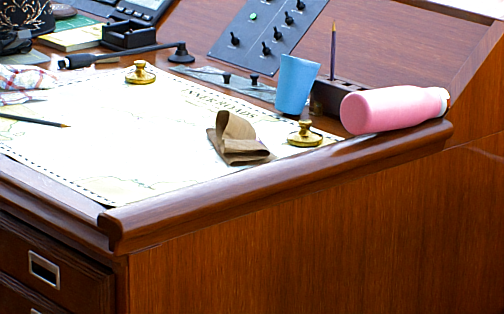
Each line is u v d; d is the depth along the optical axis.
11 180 2.222
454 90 2.476
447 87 2.488
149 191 2.182
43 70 2.670
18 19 2.980
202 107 2.573
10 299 2.278
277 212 2.228
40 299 2.217
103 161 2.304
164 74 2.771
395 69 2.599
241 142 2.313
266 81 2.739
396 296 2.496
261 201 2.187
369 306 2.451
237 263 2.197
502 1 2.623
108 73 2.772
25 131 2.437
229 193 2.118
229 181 2.146
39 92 2.633
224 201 2.108
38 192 2.173
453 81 2.490
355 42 2.694
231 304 2.213
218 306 2.194
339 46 2.710
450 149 2.487
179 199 2.073
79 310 2.123
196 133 2.443
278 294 2.282
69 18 3.159
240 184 2.140
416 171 2.439
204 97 2.636
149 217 2.022
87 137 2.406
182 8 3.025
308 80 2.513
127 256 2.038
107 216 2.012
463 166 2.527
